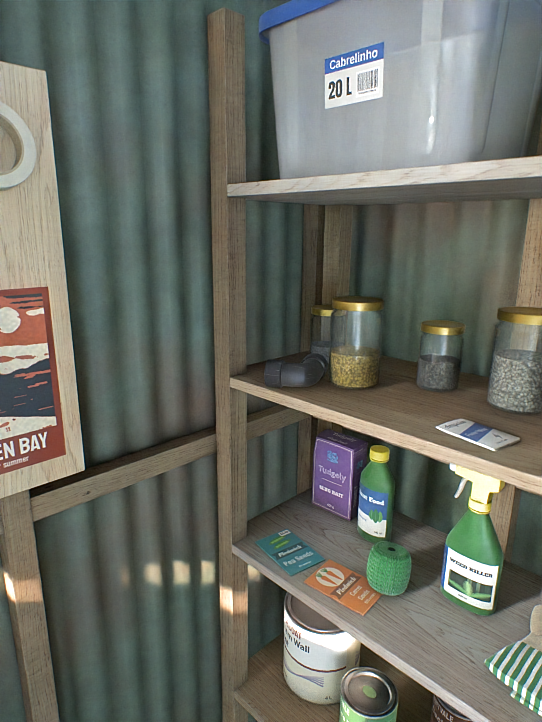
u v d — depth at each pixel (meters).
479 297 0.991
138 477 0.957
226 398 0.939
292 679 1.107
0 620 0.865
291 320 1.262
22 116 0.687
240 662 1.110
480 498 0.804
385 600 0.866
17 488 0.780
